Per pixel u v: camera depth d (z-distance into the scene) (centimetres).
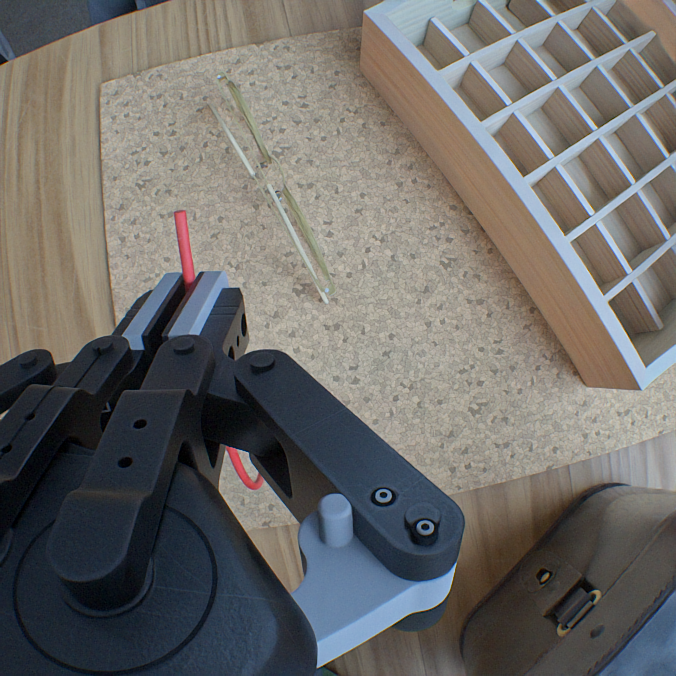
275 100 29.9
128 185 29.6
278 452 11.1
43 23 111.3
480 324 29.0
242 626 5.9
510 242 27.1
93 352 11.3
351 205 29.5
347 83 30.0
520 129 26.5
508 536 28.6
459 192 29.1
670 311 26.8
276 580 6.9
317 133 29.8
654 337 25.3
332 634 6.4
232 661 5.5
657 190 28.5
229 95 30.0
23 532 7.0
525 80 28.5
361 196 29.5
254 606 6.2
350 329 29.0
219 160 29.7
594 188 28.8
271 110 29.9
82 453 8.8
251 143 29.7
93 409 9.9
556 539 26.5
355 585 7.1
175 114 29.9
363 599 6.9
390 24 23.7
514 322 29.0
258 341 28.9
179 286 14.2
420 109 26.4
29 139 30.3
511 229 26.0
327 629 6.5
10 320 29.4
